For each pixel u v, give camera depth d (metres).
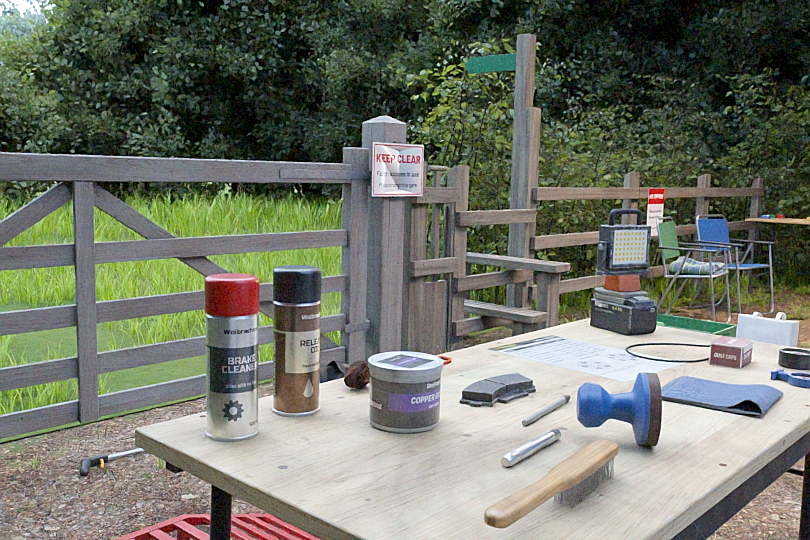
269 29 17.558
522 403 1.135
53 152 17.832
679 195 6.958
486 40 14.197
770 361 1.437
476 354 1.435
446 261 4.608
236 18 18.377
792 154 9.471
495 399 1.131
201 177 3.364
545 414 1.086
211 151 18.696
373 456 0.910
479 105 14.663
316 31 18.128
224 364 0.934
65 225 12.232
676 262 6.113
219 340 0.932
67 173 2.934
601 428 1.031
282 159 20.333
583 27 13.376
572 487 0.790
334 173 3.923
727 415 1.102
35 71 18.413
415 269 4.409
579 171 7.224
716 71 12.592
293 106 19.379
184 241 3.365
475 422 1.043
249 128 20.930
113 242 3.126
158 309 3.306
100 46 17.588
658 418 0.927
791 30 11.740
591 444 0.860
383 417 0.996
